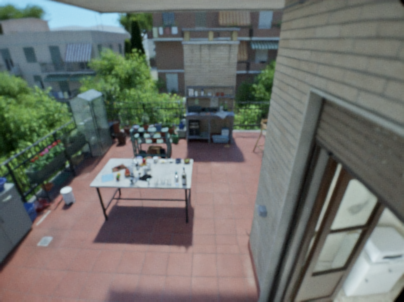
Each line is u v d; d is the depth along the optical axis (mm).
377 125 858
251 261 2741
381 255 2014
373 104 787
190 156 5361
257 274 2461
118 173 3257
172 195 4011
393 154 785
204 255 2869
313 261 1837
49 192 3898
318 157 1437
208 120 6224
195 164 5012
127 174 3221
